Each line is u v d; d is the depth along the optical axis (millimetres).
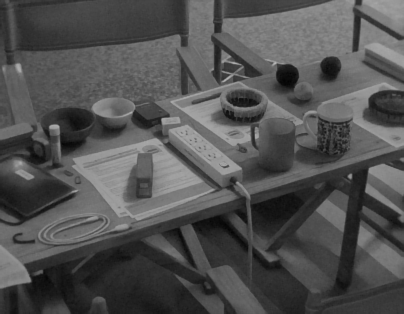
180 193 2364
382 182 3909
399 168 2876
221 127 2633
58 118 2609
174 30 3313
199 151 2461
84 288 3351
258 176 2431
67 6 3197
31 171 2399
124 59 4847
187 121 2663
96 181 2408
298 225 3498
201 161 2443
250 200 2369
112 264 3463
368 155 2514
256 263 3468
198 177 2424
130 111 2648
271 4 3482
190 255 3481
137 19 3264
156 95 4526
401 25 3483
